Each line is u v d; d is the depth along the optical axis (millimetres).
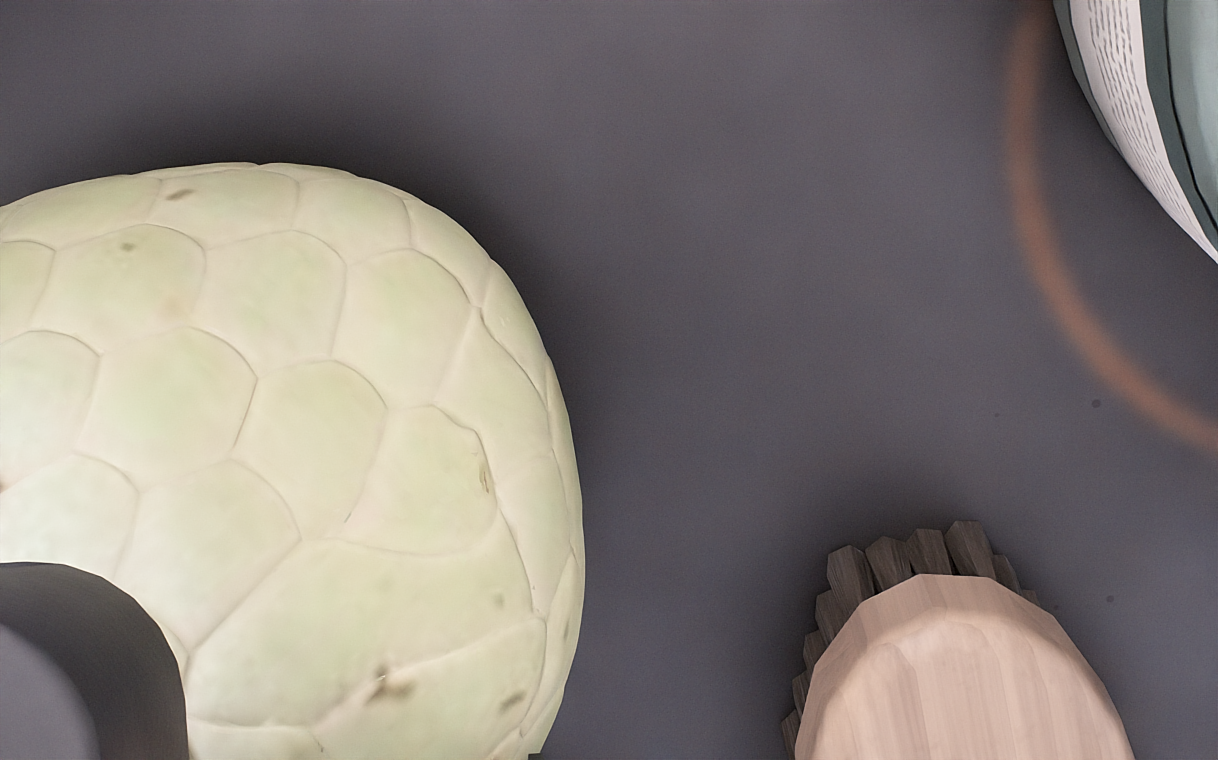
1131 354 328
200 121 313
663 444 331
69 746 126
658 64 312
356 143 315
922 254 322
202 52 310
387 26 309
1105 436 332
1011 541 337
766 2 310
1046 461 333
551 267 321
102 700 130
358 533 252
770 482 333
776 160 317
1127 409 330
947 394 329
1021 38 312
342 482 253
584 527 335
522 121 314
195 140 314
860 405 329
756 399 329
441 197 318
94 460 241
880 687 301
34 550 238
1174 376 329
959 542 330
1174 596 341
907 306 324
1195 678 345
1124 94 272
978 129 316
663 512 334
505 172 317
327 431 255
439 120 314
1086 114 316
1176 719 348
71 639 132
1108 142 317
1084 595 340
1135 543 338
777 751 348
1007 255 322
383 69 311
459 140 315
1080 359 328
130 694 136
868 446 332
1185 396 330
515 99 313
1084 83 303
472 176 317
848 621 314
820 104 314
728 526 335
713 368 327
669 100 314
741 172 317
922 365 328
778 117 315
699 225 320
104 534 239
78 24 309
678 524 335
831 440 331
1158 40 245
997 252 322
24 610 131
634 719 346
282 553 245
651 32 311
